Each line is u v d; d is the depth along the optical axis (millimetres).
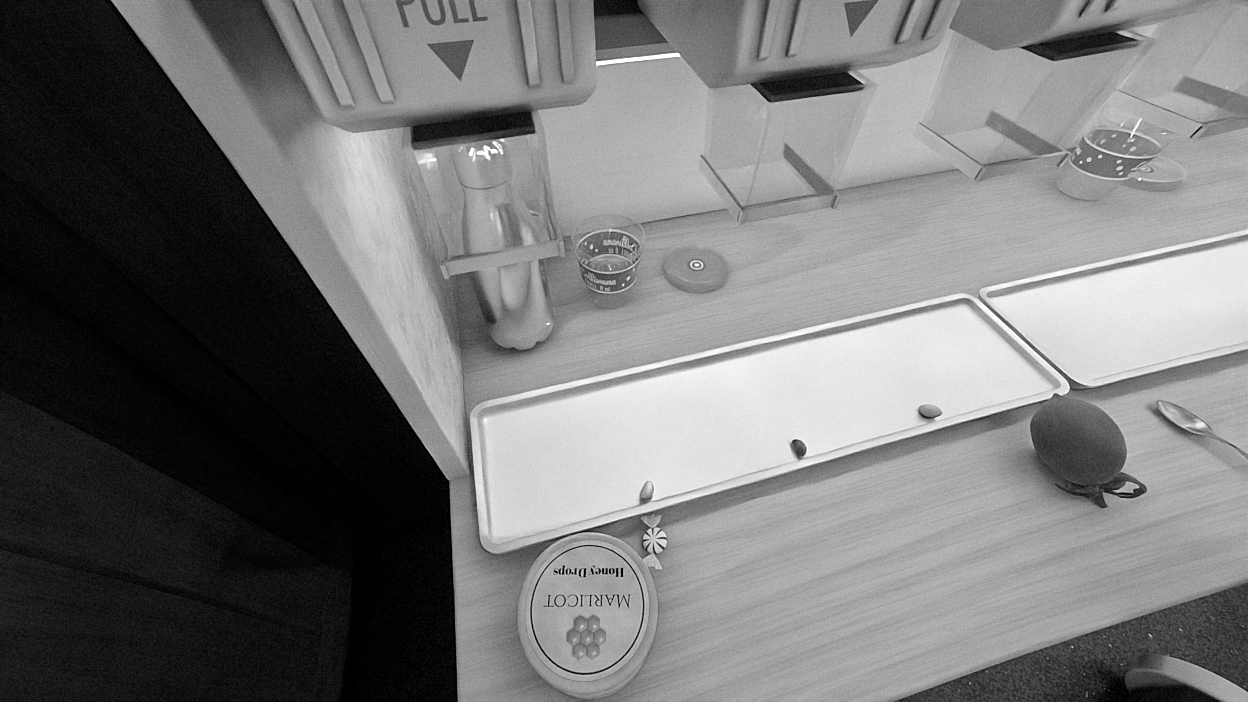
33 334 557
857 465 434
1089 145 662
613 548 333
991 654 343
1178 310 554
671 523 401
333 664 984
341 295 249
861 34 182
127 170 494
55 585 529
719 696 326
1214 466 437
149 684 609
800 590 368
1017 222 668
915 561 382
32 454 532
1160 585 375
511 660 339
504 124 184
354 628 1093
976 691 1040
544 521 398
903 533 396
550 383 493
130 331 628
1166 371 504
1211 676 921
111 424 621
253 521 850
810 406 470
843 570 377
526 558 383
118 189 505
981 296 552
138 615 609
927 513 407
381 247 301
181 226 547
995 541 392
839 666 337
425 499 1172
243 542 806
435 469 1091
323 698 931
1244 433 459
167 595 652
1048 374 485
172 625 651
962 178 741
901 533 396
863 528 398
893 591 368
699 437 449
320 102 150
